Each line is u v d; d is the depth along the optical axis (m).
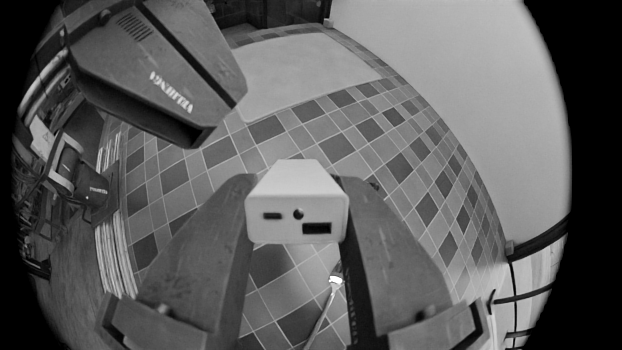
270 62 0.473
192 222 0.063
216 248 0.055
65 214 0.789
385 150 0.353
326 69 0.471
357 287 0.052
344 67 0.487
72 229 0.759
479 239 0.259
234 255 0.054
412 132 0.388
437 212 0.293
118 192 0.249
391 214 0.067
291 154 0.334
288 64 0.471
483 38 0.162
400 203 0.300
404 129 0.390
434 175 0.335
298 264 0.249
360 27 0.552
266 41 0.546
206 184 0.297
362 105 0.412
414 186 0.318
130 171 0.296
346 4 0.530
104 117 1.470
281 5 1.762
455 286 0.216
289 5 1.473
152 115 0.057
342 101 0.412
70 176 0.127
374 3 0.425
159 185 0.289
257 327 0.201
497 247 0.239
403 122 0.401
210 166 0.314
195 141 0.065
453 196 0.312
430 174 0.335
